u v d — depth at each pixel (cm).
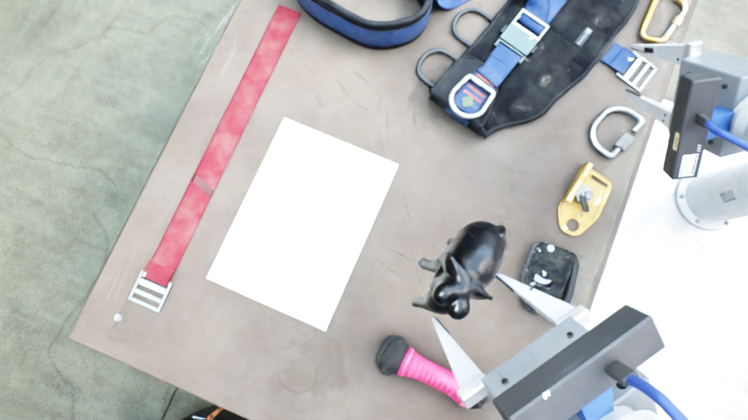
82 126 160.2
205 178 83.1
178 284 80.4
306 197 82.5
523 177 83.1
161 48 164.7
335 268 80.5
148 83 162.6
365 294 80.0
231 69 86.6
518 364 43.5
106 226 154.7
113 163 158.1
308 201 82.3
